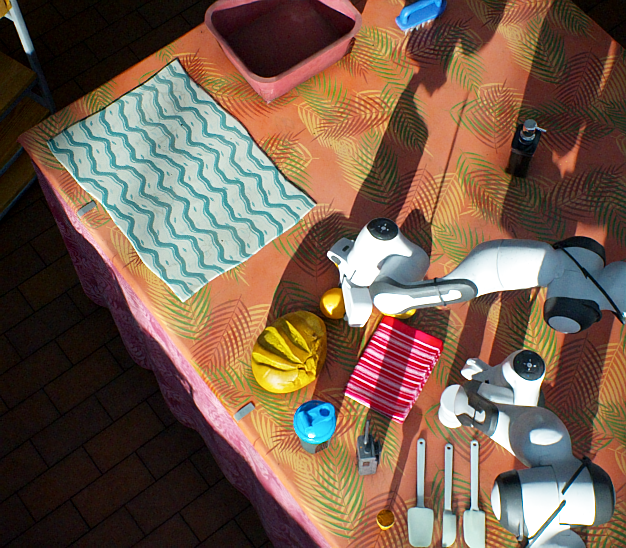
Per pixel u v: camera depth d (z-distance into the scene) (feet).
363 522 8.408
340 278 9.085
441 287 7.914
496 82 10.184
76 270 11.914
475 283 7.857
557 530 6.383
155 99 10.119
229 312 9.181
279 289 9.271
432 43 10.384
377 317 9.154
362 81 10.198
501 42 10.384
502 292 9.248
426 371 8.896
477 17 10.515
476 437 8.697
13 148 12.400
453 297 7.942
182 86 10.179
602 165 9.786
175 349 9.478
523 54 10.322
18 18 11.213
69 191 9.700
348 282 8.740
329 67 10.269
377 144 9.896
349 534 8.368
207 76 10.232
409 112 10.044
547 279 7.686
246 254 9.412
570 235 9.481
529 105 10.071
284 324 8.831
